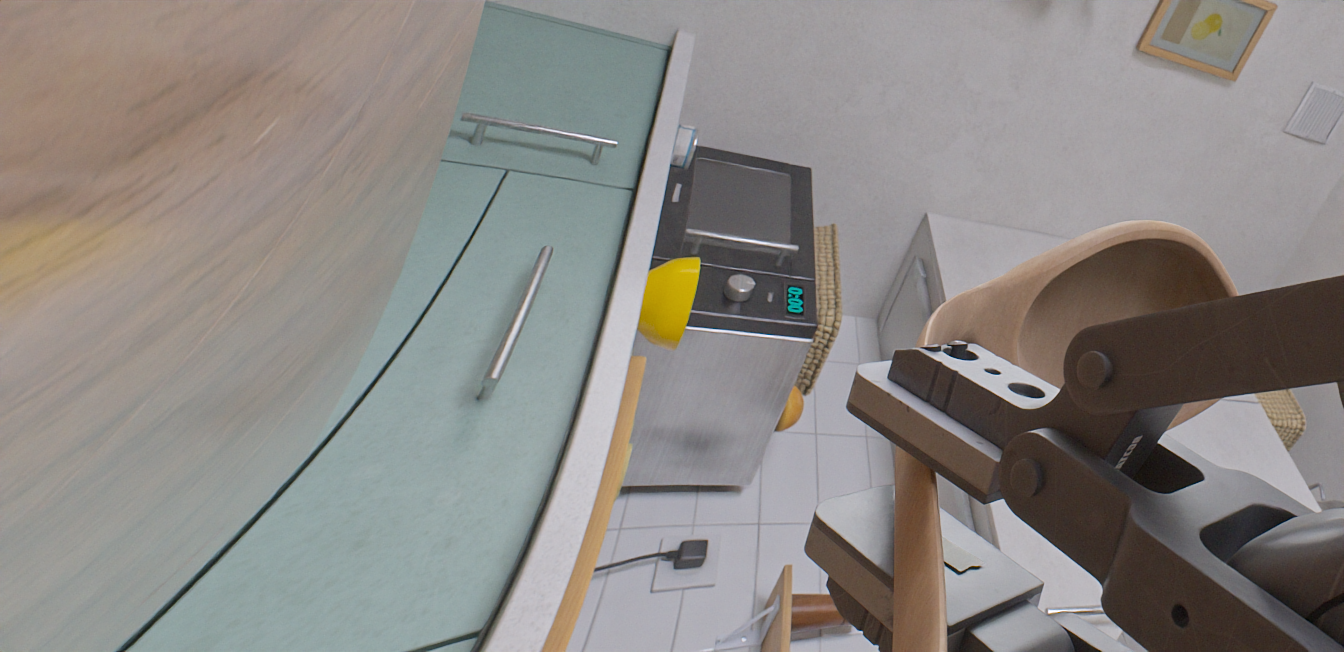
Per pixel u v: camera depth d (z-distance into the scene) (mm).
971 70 1842
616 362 924
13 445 355
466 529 789
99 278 322
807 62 1713
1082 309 282
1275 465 1748
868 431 1777
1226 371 111
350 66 396
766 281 1436
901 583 127
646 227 1116
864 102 1795
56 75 259
